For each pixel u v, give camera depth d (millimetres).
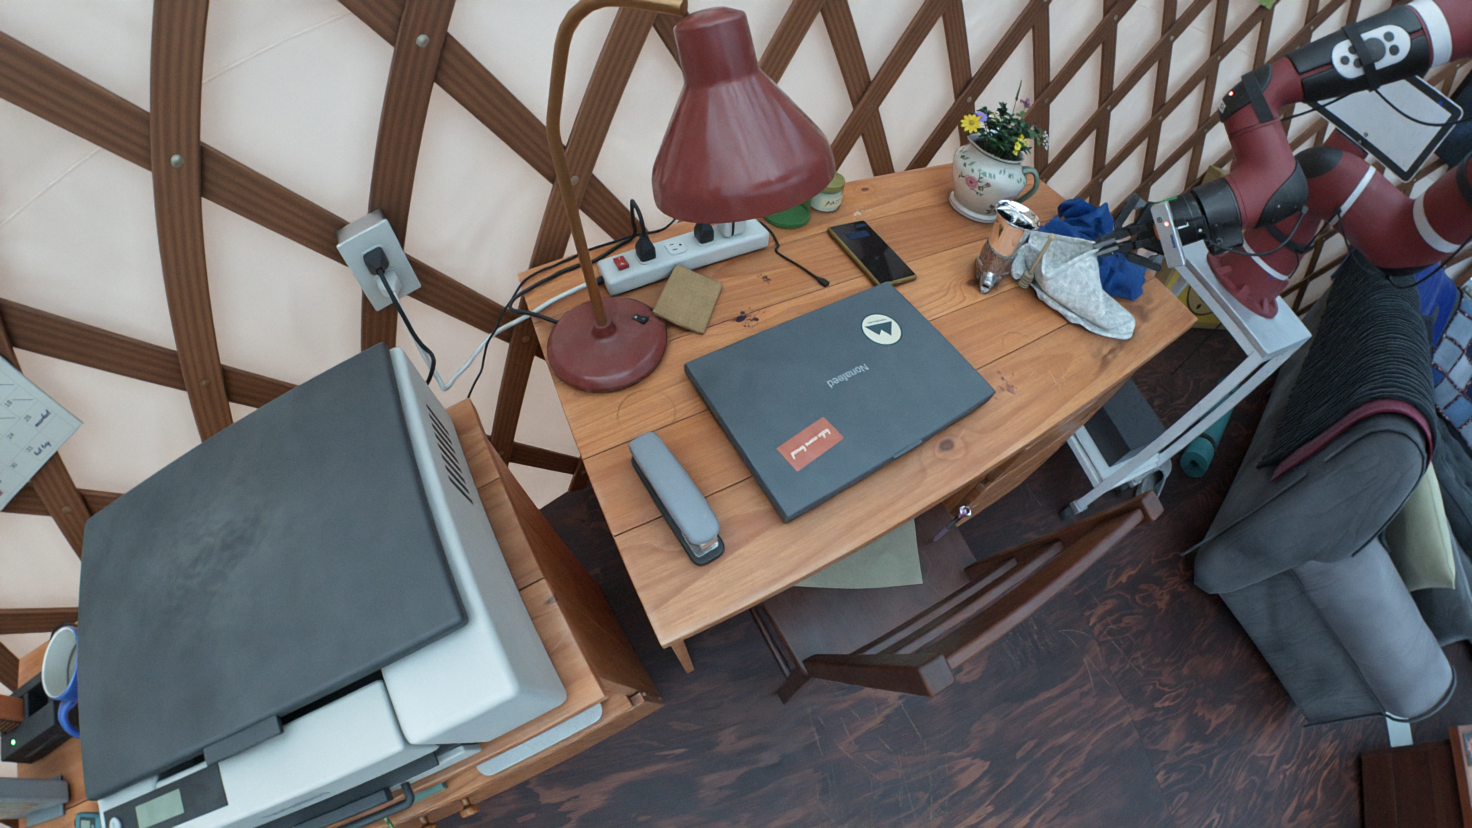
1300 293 1772
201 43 269
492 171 641
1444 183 270
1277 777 815
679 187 333
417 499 315
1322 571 748
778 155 314
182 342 425
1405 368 599
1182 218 505
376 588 278
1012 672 1100
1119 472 1102
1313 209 528
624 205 803
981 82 936
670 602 476
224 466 316
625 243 769
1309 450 794
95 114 228
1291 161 404
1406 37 208
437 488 340
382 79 454
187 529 282
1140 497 452
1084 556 421
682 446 574
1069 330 706
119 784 164
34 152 203
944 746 1008
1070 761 958
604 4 291
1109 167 1304
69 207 259
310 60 382
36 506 317
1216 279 773
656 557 501
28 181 210
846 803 942
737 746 1018
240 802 195
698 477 553
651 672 1108
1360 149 434
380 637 261
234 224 430
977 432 595
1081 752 967
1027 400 626
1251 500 976
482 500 475
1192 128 1229
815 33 744
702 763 994
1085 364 668
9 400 252
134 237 338
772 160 313
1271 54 939
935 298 727
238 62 327
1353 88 297
